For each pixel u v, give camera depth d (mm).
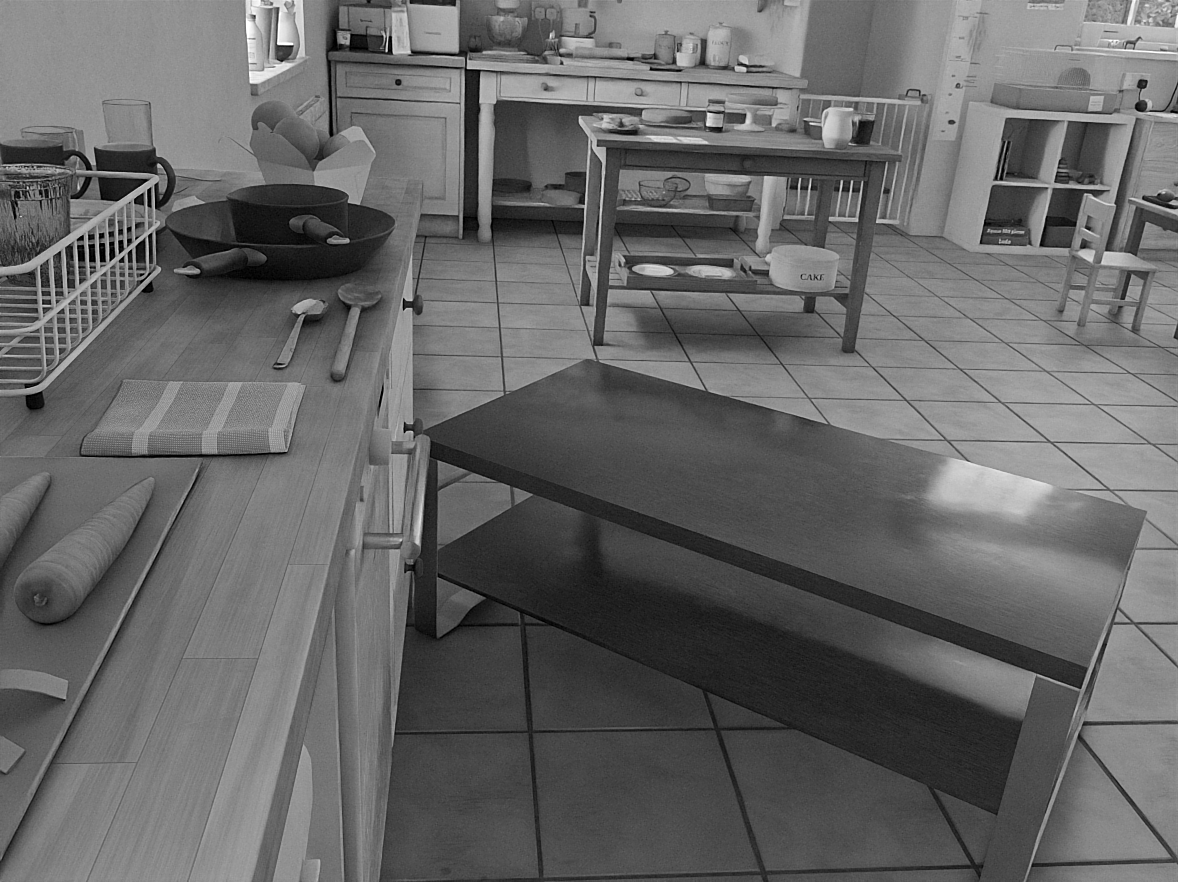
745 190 5712
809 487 1901
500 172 5921
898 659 1915
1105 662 2242
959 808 1805
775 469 1964
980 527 1796
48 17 1724
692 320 4379
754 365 3897
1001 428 3464
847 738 1701
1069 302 5043
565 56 5452
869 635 1982
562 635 2209
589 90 5173
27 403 866
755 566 1674
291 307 1169
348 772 1127
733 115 5922
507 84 5124
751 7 5705
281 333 1085
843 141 3772
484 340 3970
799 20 5755
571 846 1671
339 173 1629
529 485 1887
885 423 3440
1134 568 2635
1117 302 4627
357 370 999
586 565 2155
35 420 848
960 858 1699
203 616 610
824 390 3694
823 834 1729
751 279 3993
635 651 1887
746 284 3996
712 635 1949
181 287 1214
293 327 1105
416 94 5160
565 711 1980
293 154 1576
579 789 1791
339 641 1061
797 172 3815
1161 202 4698
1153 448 3383
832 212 6649
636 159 3741
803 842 1710
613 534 2284
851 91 7131
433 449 1993
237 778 491
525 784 1793
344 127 5188
